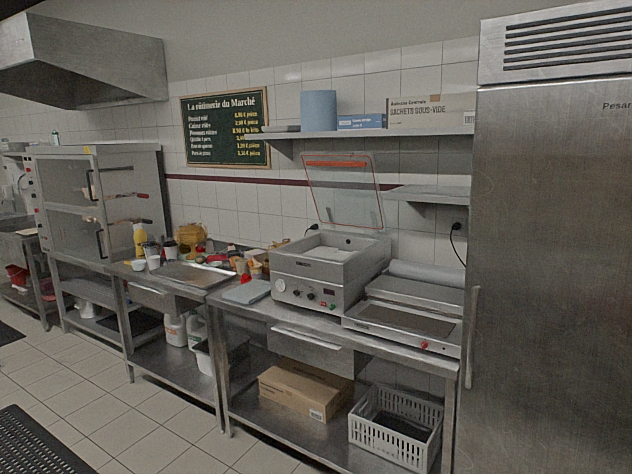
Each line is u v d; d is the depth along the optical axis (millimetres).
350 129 1903
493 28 1065
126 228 2900
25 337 3596
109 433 2389
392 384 2372
